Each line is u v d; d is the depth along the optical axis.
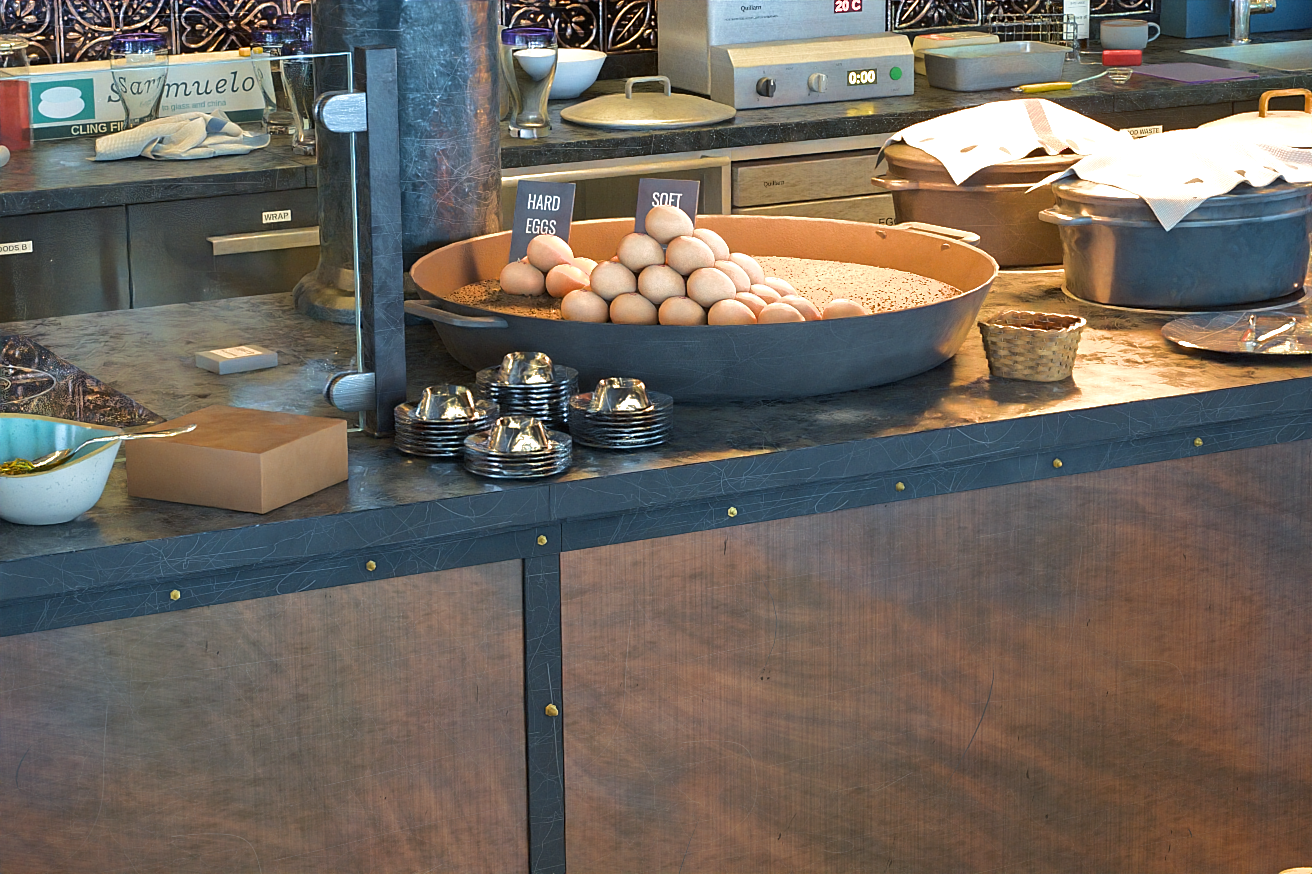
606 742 3.387
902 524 3.503
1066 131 4.364
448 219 4.028
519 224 4.008
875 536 3.490
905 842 3.590
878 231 4.082
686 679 3.417
